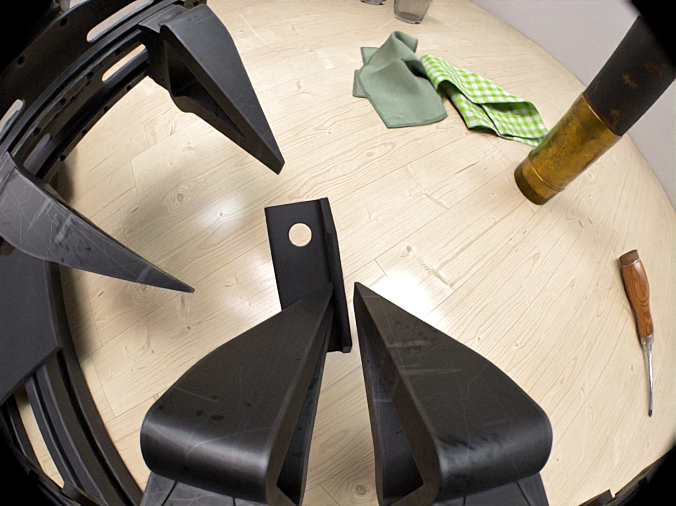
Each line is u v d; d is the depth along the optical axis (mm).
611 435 130
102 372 129
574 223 207
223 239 172
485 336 162
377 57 251
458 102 232
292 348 51
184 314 152
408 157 210
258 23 296
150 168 189
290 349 50
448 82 242
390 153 210
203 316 153
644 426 127
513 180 215
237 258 169
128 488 92
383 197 194
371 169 202
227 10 323
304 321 63
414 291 170
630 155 299
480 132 234
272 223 101
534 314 170
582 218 212
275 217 101
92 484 68
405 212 191
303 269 104
